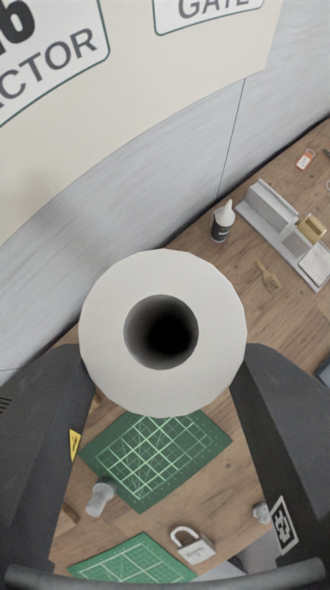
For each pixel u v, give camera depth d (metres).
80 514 0.276
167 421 0.305
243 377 0.088
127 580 0.243
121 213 0.227
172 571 0.248
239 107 0.208
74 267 0.240
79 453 0.296
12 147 0.088
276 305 0.336
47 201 0.130
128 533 0.269
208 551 0.243
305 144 0.397
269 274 0.342
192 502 0.280
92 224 0.207
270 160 0.418
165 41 0.091
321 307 0.333
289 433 0.055
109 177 0.174
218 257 0.353
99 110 0.105
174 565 0.251
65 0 0.050
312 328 0.327
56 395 0.068
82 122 0.104
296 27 0.142
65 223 0.179
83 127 0.107
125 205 0.221
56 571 0.247
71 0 0.051
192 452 0.295
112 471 0.290
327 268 0.337
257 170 0.413
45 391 0.069
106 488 0.266
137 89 0.108
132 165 0.182
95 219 0.205
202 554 0.242
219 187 0.351
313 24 0.148
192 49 0.104
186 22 0.086
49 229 0.170
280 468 0.052
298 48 0.172
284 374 0.079
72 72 0.078
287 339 0.325
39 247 0.177
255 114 0.240
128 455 0.296
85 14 0.059
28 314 0.238
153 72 0.104
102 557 0.255
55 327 0.319
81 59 0.076
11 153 0.090
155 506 0.280
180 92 0.129
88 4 0.056
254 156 0.347
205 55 0.113
